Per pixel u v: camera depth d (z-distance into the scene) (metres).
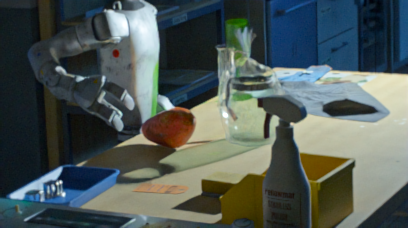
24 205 2.478
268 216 2.292
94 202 2.659
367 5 7.392
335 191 2.420
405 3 8.010
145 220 2.346
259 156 2.947
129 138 3.414
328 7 6.838
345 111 3.317
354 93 3.536
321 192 2.363
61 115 5.648
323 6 6.773
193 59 6.379
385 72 7.942
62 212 2.415
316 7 6.693
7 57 5.612
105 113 3.035
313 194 2.354
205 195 2.658
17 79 5.609
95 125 5.910
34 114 5.600
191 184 2.752
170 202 2.631
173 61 6.440
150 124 3.059
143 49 3.323
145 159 2.973
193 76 5.976
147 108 3.385
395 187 2.651
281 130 2.251
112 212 2.404
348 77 3.748
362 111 3.299
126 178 2.824
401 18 7.955
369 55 7.904
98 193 2.694
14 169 5.717
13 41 5.578
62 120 5.629
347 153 2.932
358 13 7.415
